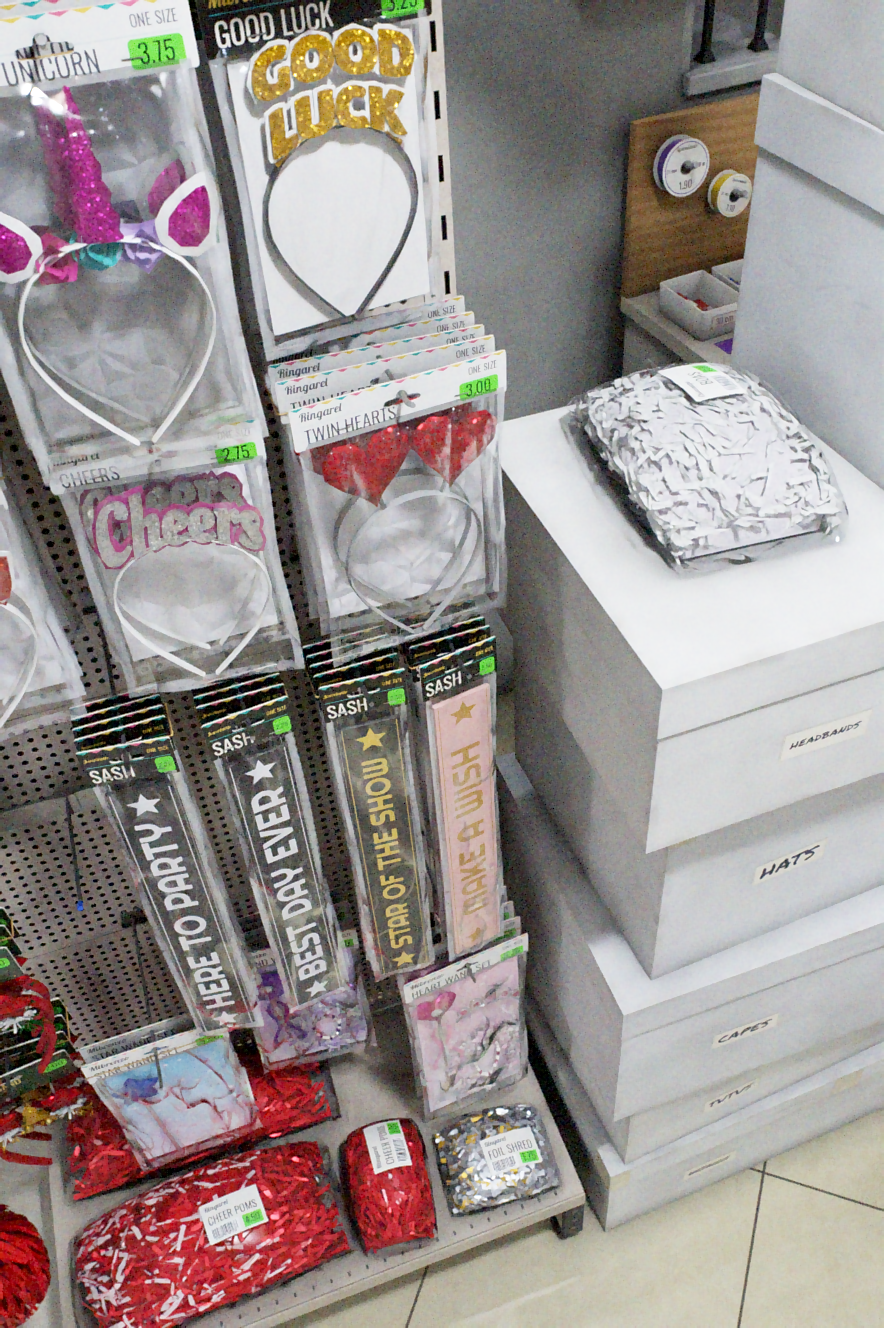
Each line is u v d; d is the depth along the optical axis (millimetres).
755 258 1102
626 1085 1371
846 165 943
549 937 1494
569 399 2094
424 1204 1524
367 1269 1532
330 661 1019
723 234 1946
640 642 907
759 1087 1594
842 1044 1619
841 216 972
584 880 1364
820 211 995
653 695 889
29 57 590
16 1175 1827
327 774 1400
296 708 1308
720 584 952
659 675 879
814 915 1314
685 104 1818
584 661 1032
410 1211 1517
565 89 1714
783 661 900
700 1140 1603
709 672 879
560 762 1330
